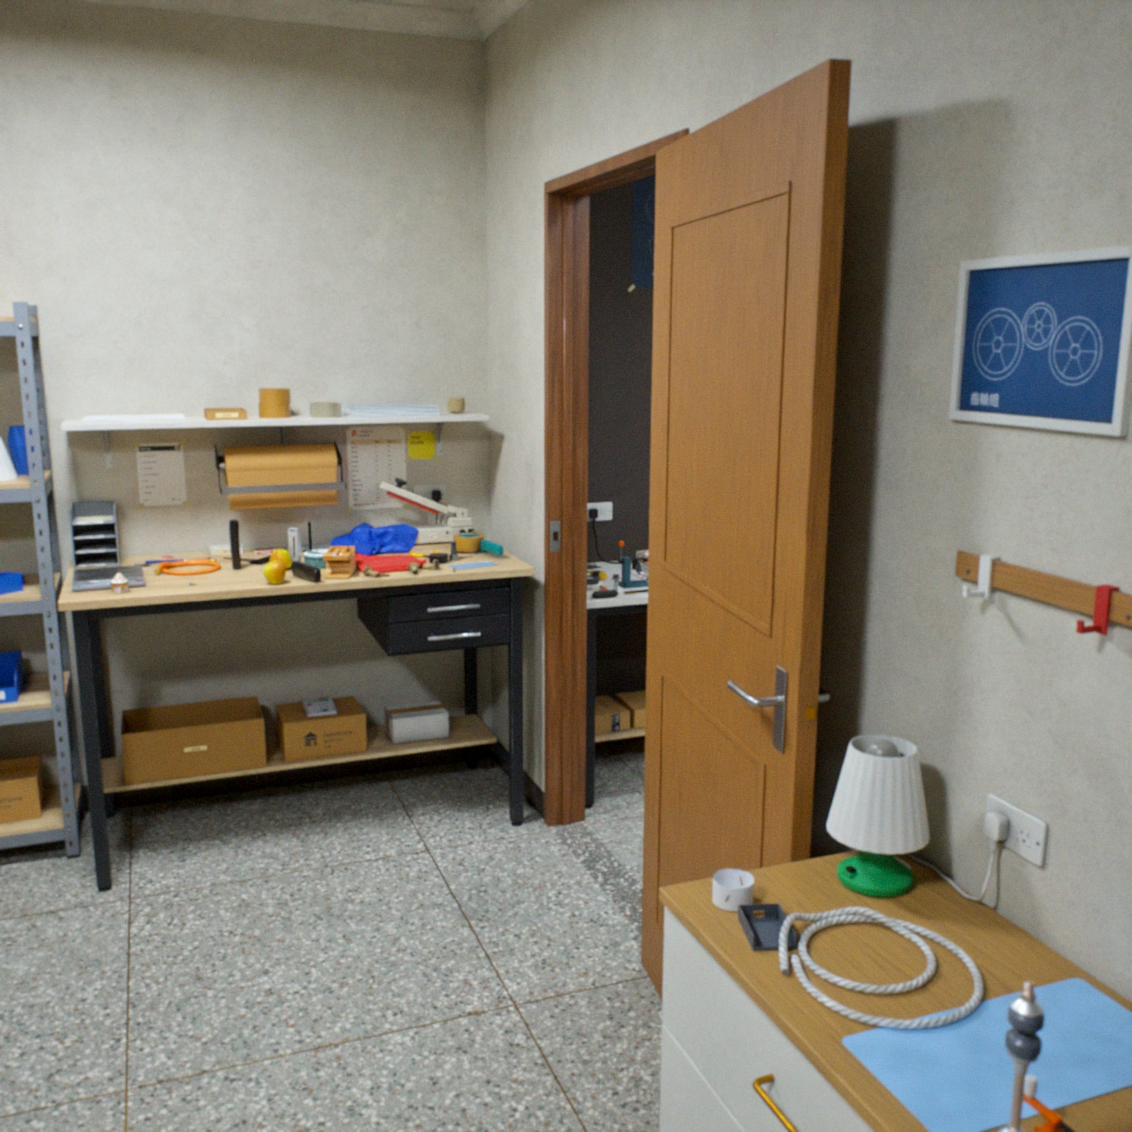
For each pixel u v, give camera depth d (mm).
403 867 3446
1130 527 1429
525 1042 2591
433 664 4185
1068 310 1491
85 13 3371
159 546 3750
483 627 3552
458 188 3872
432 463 4032
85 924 3106
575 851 3557
